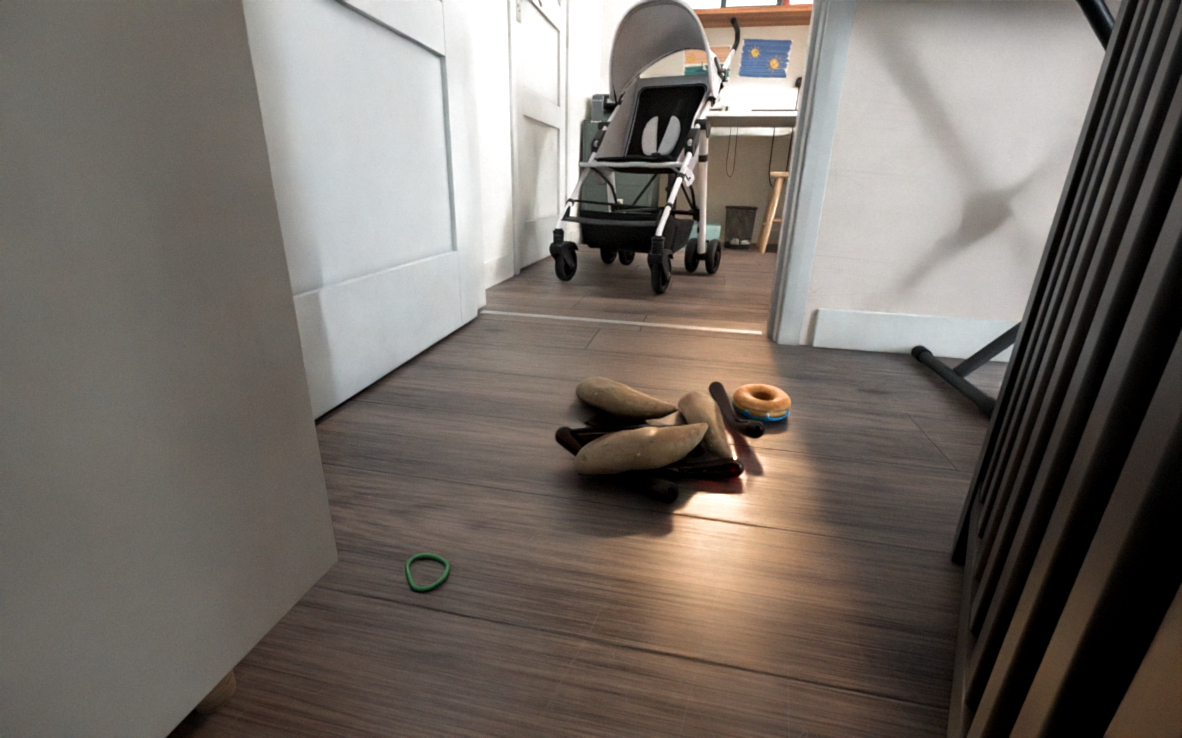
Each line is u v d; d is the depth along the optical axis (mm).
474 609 458
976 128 1048
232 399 288
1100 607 135
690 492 640
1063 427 227
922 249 1138
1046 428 274
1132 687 106
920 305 1175
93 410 221
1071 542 182
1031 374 368
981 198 1085
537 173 2333
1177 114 186
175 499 261
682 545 546
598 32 3217
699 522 584
